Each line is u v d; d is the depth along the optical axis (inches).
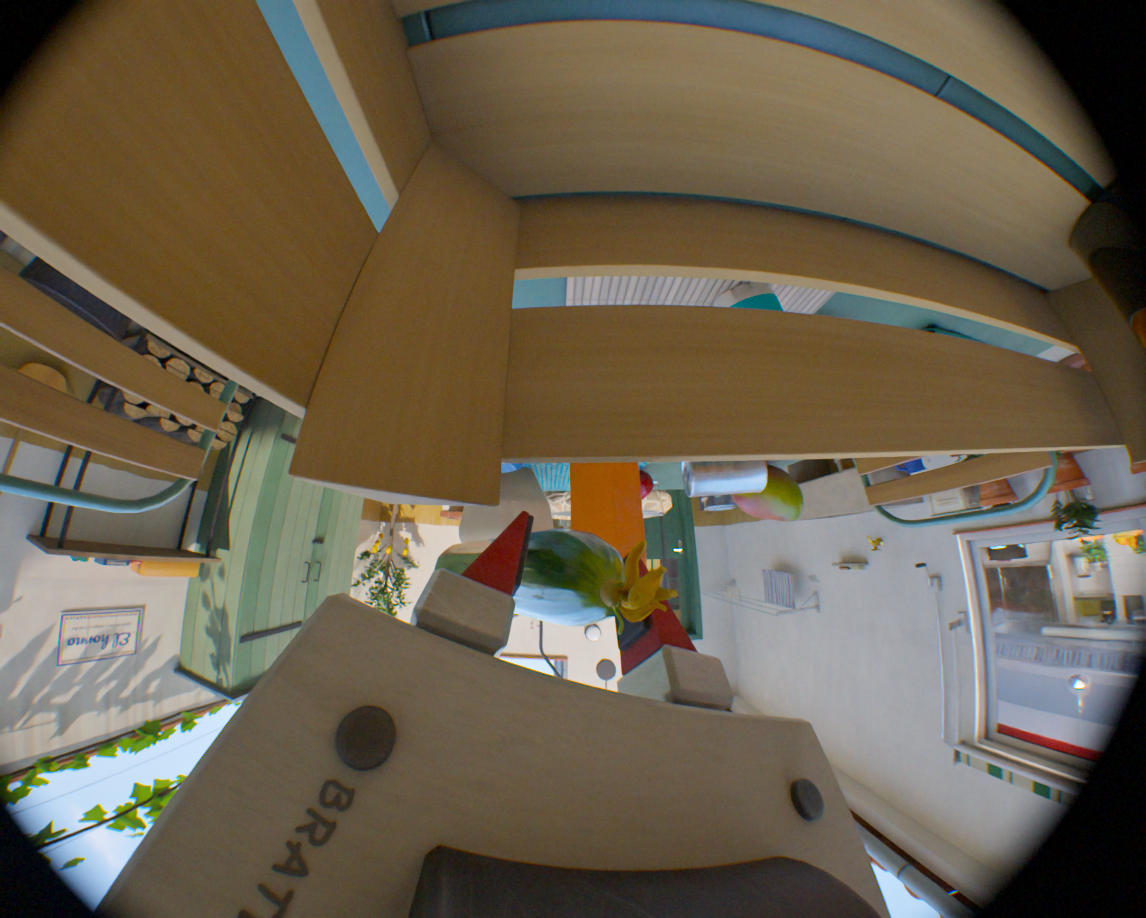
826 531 74.57
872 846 25.23
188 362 44.57
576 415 2.76
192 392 11.71
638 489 14.00
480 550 4.81
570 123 2.97
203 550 53.49
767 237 3.51
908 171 2.41
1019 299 2.85
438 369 2.44
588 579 2.58
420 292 2.49
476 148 3.28
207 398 12.68
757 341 2.88
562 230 3.80
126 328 29.54
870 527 59.39
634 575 2.37
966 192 2.21
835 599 67.86
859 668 54.80
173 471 10.97
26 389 4.38
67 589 25.33
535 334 3.15
